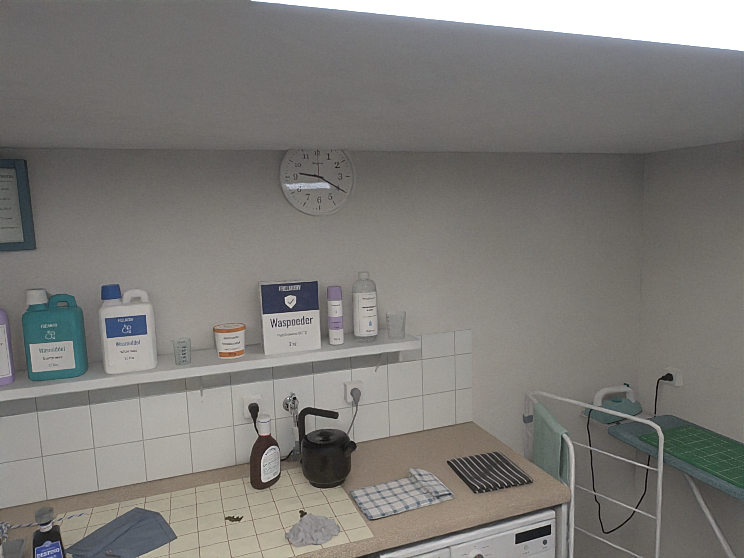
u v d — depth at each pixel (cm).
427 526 152.5
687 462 188.9
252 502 168.1
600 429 253.0
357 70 86.4
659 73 95.0
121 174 171.7
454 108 121.4
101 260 172.3
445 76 92.1
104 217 171.3
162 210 177.0
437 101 113.0
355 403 201.2
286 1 41.6
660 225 239.6
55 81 87.1
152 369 163.5
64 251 168.4
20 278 165.1
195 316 184.2
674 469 242.1
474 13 45.5
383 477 181.4
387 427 213.2
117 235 173.2
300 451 183.5
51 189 165.4
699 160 219.4
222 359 172.4
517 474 178.1
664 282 239.8
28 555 145.0
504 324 228.2
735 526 216.3
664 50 80.8
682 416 236.0
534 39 73.5
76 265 170.0
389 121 135.9
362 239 202.1
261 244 189.3
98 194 170.0
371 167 200.3
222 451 191.5
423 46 75.0
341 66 83.8
